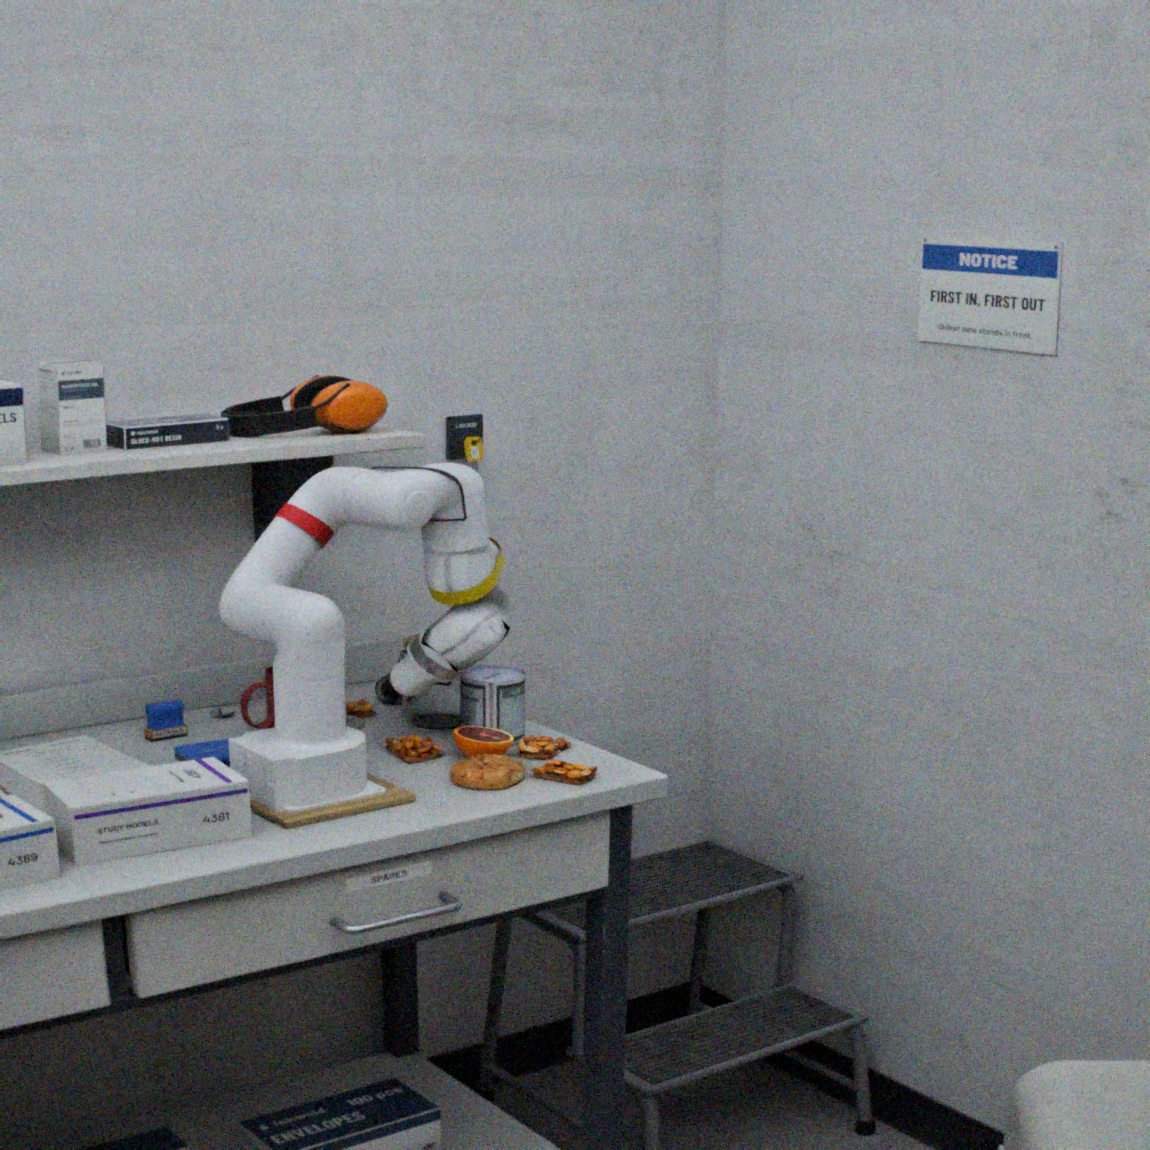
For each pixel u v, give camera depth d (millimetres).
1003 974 2639
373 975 2840
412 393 2633
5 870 1850
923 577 2655
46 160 2244
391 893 2081
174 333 2403
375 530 2653
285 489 2470
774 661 2949
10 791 2164
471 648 2272
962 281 2496
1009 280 2429
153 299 2374
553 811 2168
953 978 2724
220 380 2458
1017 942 2608
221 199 2393
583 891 2247
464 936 2925
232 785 2002
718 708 3082
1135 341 2284
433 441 2673
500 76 2587
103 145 2282
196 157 2358
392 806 2137
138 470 2176
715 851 2999
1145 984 2423
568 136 2678
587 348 2789
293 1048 2785
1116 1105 1449
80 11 2217
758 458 2903
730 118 2821
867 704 2791
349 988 2819
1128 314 2286
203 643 2537
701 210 2850
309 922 2026
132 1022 2610
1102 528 2378
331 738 2117
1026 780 2552
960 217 2484
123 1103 2632
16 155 2220
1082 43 2260
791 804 2969
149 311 2375
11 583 2355
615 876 2290
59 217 2273
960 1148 2750
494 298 2673
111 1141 2439
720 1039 2739
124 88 2277
